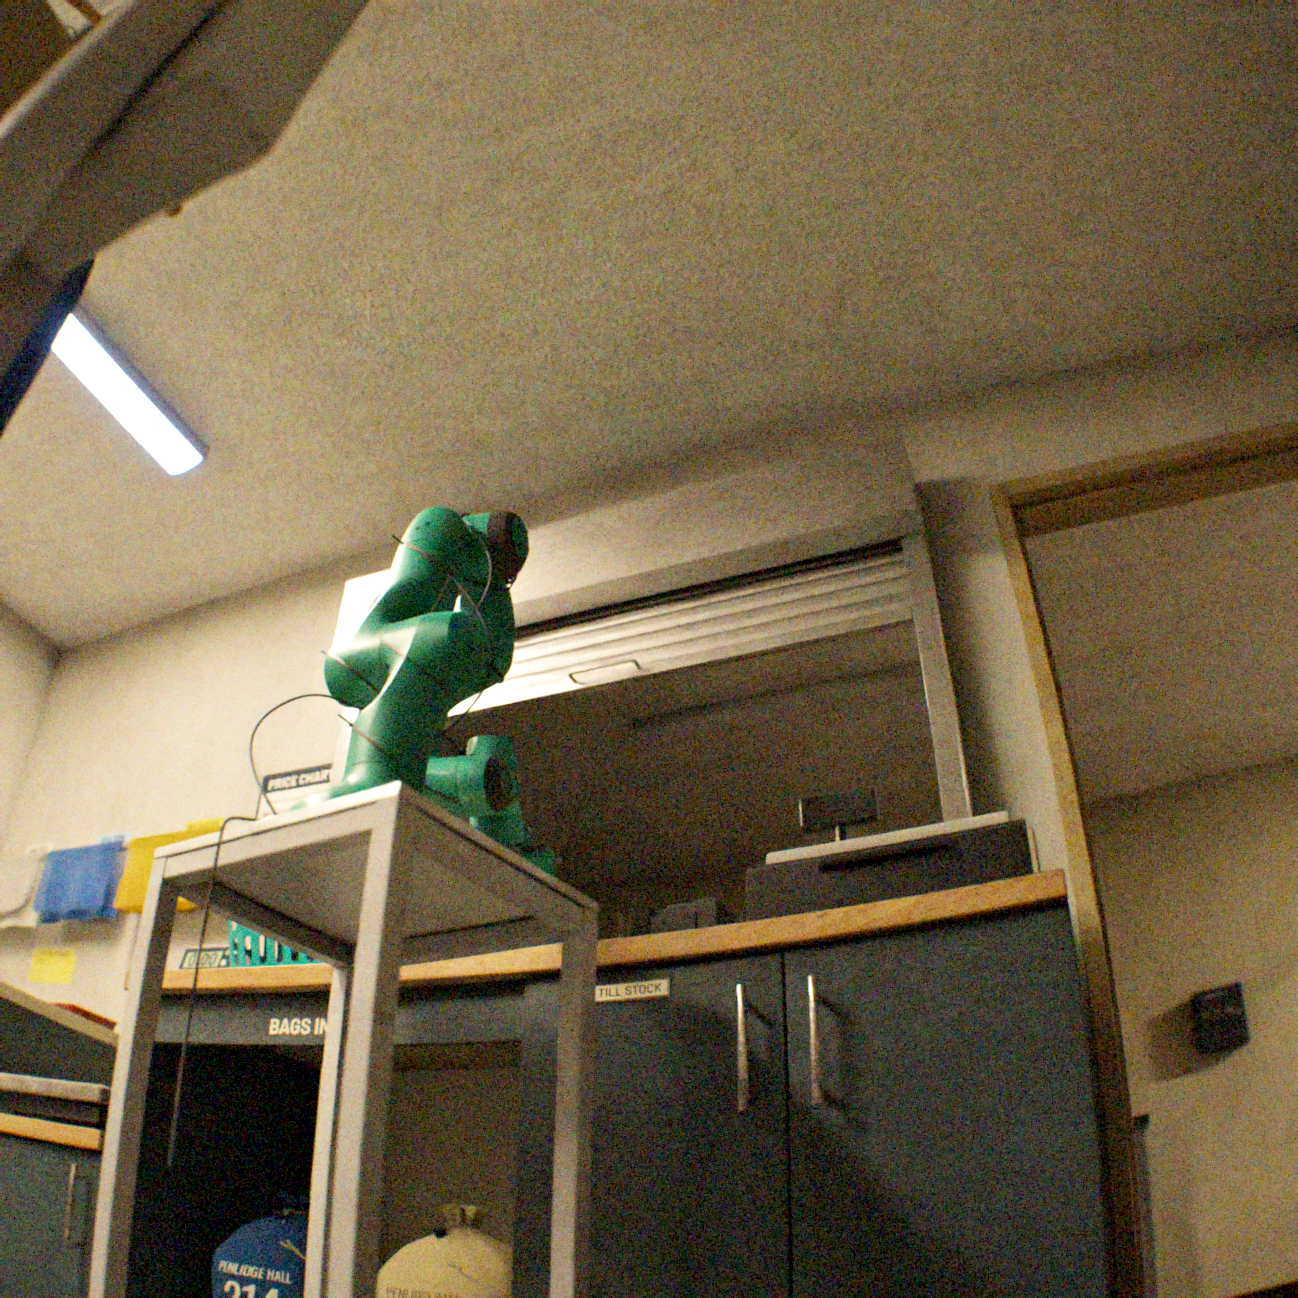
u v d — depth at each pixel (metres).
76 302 0.887
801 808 1.847
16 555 3.127
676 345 2.491
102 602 3.348
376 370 2.548
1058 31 1.734
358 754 1.340
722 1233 1.170
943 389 2.578
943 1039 1.209
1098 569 3.156
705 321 2.427
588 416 2.688
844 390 2.597
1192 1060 3.708
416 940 1.418
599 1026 1.393
